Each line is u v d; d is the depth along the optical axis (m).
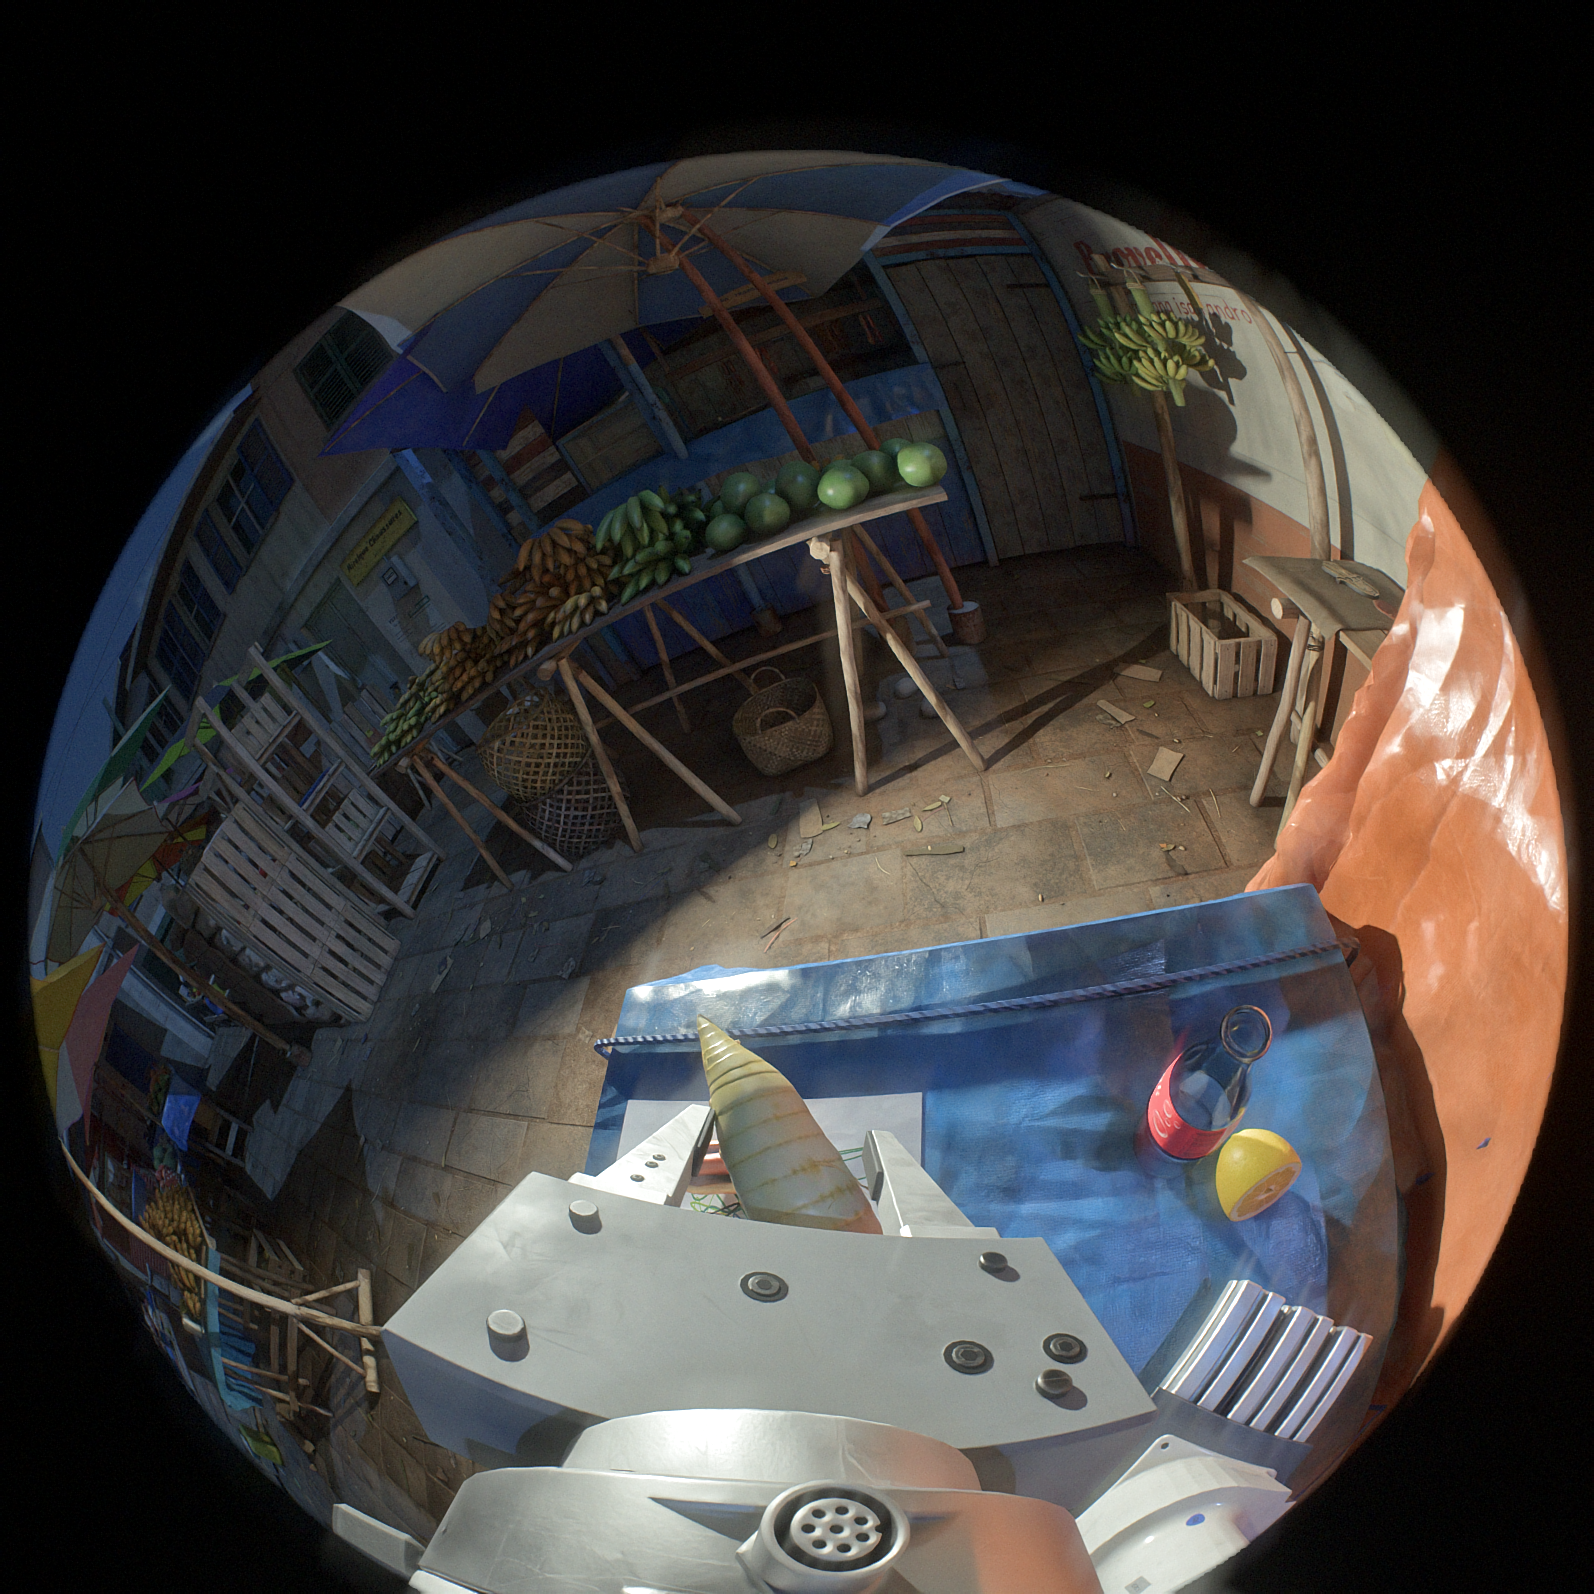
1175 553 1.893
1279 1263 0.227
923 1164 0.396
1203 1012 0.363
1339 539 0.698
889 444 1.141
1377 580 0.563
